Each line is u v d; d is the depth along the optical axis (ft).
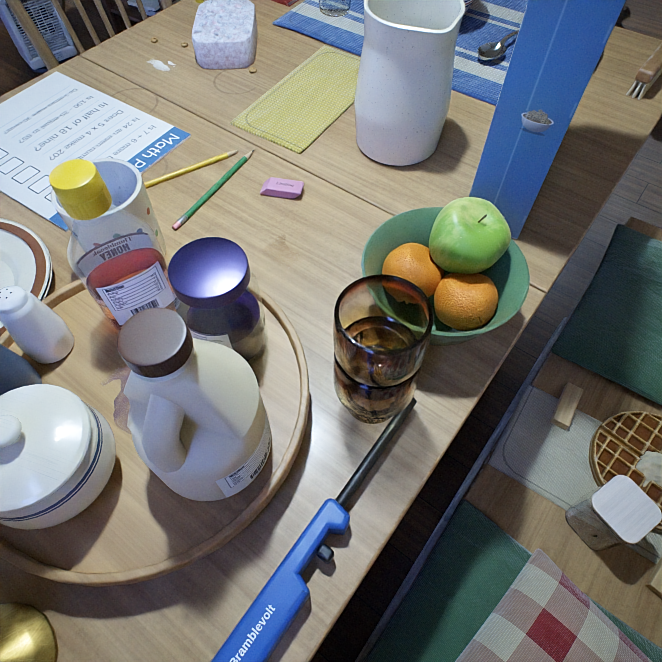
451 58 1.807
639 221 3.286
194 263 1.242
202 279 1.215
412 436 1.462
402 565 3.515
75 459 1.084
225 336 1.308
